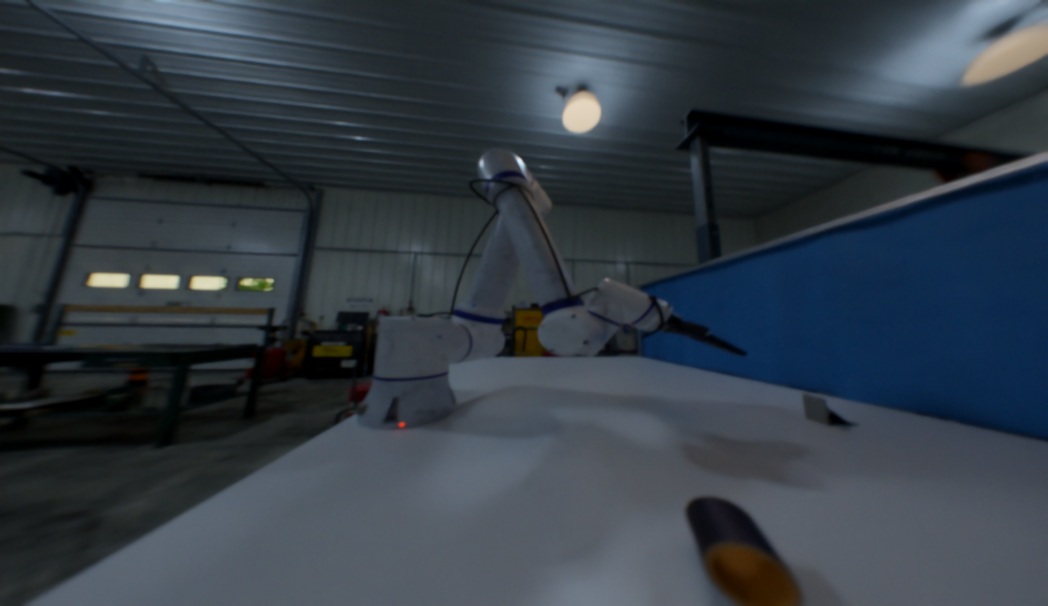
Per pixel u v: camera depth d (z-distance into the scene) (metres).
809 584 0.179
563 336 0.388
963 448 0.393
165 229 4.382
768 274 0.896
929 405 0.553
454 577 0.181
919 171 3.649
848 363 0.669
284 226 4.639
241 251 4.437
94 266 4.164
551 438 0.412
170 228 4.395
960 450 0.386
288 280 4.508
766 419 0.512
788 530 0.227
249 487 0.279
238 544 0.206
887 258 0.623
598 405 0.593
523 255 0.480
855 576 0.185
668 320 0.509
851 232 0.684
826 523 0.236
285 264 4.542
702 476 0.310
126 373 3.998
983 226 0.495
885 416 0.539
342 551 0.201
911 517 0.245
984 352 0.488
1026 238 0.456
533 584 0.177
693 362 1.220
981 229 0.497
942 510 0.255
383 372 0.479
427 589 0.172
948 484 0.299
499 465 0.329
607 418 0.507
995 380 0.476
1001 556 0.203
